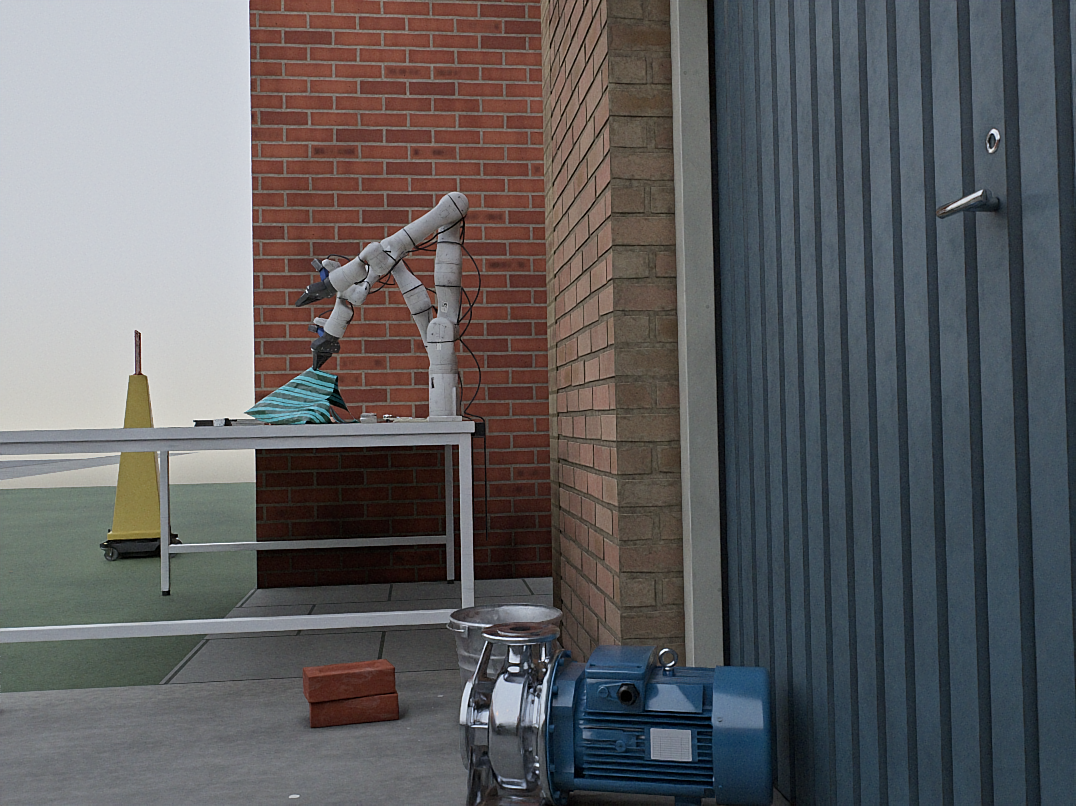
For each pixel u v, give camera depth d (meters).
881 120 1.462
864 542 1.542
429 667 3.000
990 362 1.195
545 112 3.396
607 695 1.752
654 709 1.742
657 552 2.285
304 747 2.283
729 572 2.219
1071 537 1.053
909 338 1.390
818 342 1.707
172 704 2.659
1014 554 1.153
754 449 2.039
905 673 1.418
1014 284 1.151
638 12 2.313
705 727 1.733
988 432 1.201
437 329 3.316
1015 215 1.151
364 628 3.591
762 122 1.959
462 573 2.752
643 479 2.287
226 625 2.673
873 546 1.514
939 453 1.329
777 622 1.925
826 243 1.665
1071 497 1.054
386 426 2.728
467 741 1.842
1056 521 1.076
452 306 3.379
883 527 1.478
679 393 2.300
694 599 2.226
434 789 2.006
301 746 2.291
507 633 1.866
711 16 2.302
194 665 3.086
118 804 1.961
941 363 1.306
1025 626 1.142
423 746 2.273
